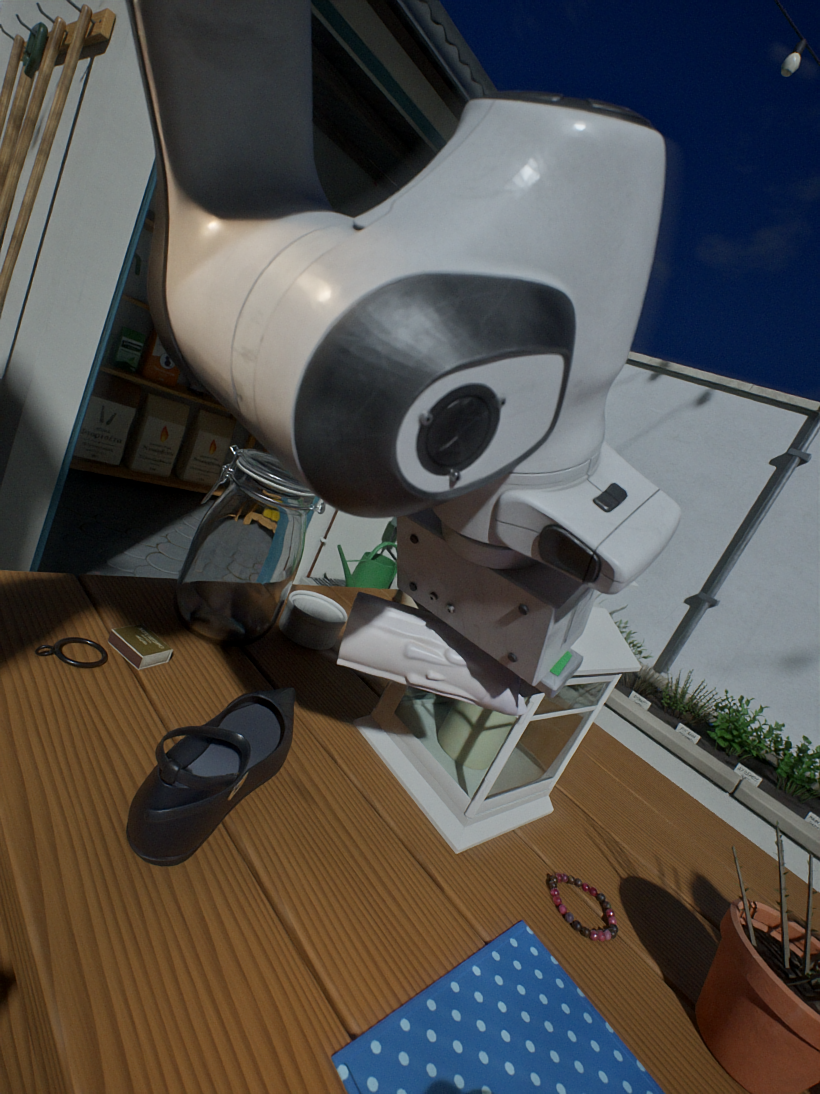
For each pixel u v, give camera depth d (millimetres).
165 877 361
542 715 504
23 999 295
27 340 1520
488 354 157
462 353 153
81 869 342
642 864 610
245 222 198
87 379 1551
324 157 3383
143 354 3205
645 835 669
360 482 171
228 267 189
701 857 678
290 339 157
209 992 310
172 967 314
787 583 2231
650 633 2540
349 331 148
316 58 2330
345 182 3548
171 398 3437
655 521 253
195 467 3499
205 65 182
